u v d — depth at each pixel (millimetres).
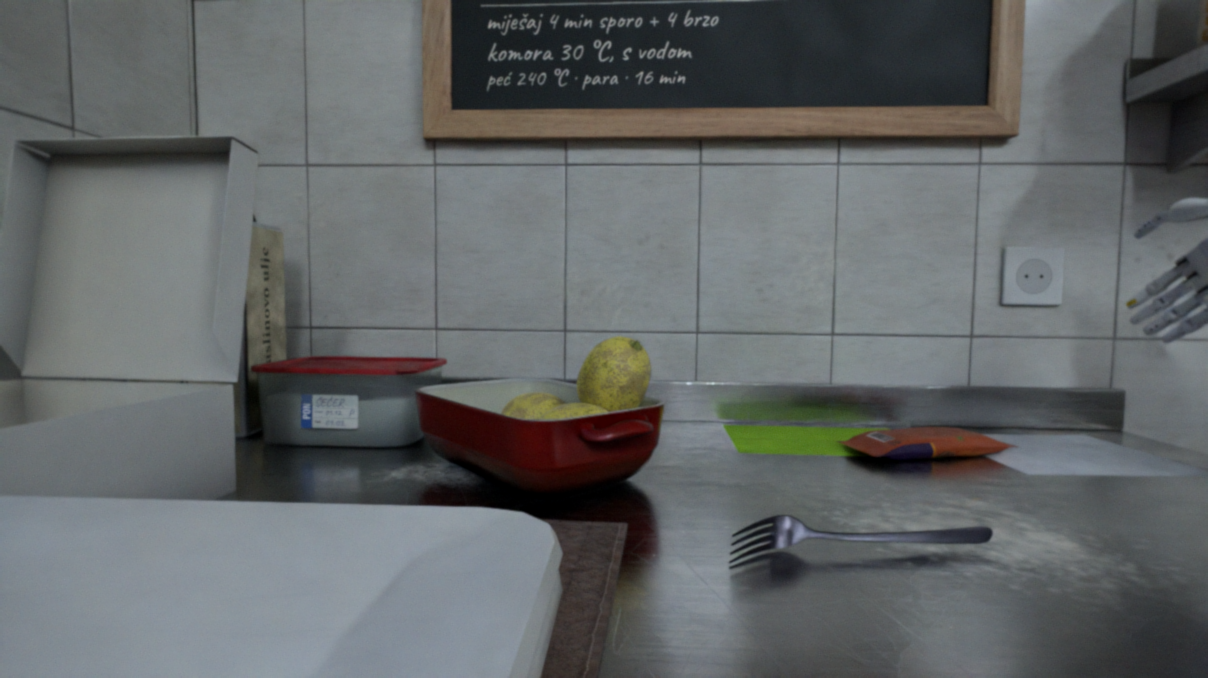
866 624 359
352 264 986
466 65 940
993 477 662
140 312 605
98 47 809
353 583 134
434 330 987
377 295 987
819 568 433
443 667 101
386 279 984
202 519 166
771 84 915
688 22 916
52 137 749
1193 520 537
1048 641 343
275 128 979
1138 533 505
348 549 149
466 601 123
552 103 936
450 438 632
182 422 527
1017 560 448
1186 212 707
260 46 973
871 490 612
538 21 929
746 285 951
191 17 972
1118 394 908
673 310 961
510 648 106
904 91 905
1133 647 338
